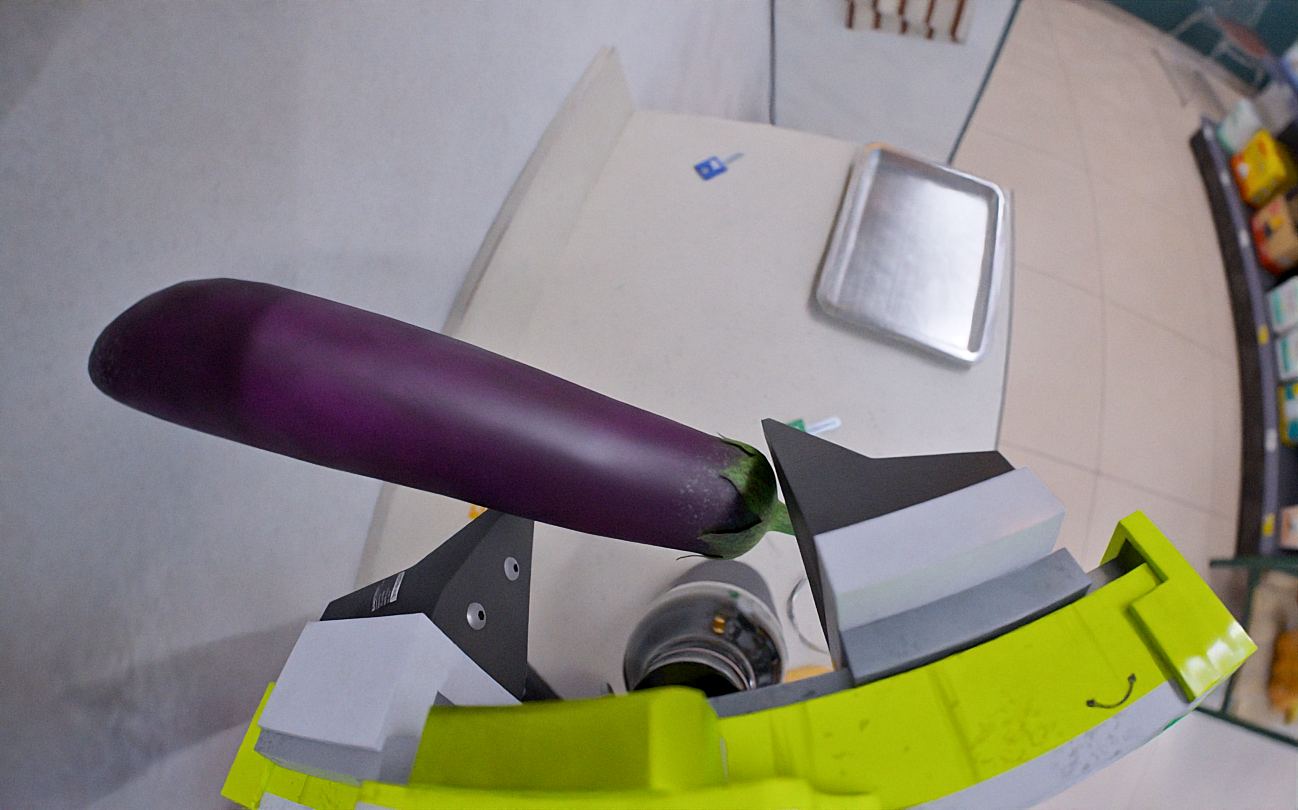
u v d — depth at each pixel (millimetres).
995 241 349
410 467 96
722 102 796
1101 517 1000
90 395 95
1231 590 818
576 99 359
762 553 333
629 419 108
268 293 88
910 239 372
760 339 374
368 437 91
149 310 71
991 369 338
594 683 325
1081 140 1291
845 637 60
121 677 102
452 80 241
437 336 104
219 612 169
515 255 355
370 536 286
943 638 55
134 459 119
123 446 113
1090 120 1309
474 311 328
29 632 62
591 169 421
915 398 343
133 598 116
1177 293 1092
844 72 1033
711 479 108
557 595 347
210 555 165
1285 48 788
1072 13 1494
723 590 185
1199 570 875
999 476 63
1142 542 50
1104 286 1151
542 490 100
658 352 384
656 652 157
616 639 332
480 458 96
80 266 80
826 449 95
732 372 370
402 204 246
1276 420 751
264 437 89
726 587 189
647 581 340
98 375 65
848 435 345
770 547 334
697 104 676
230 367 79
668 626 166
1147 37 1404
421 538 329
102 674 92
